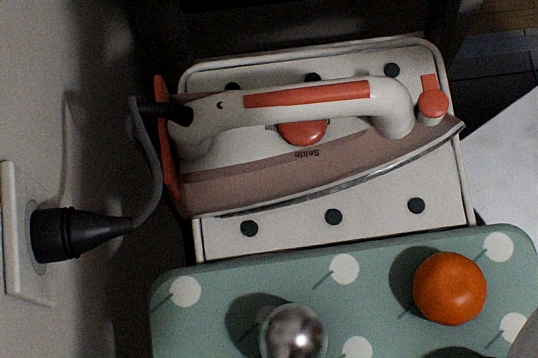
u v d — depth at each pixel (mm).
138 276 974
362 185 773
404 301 724
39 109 615
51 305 547
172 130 651
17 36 581
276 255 734
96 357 696
